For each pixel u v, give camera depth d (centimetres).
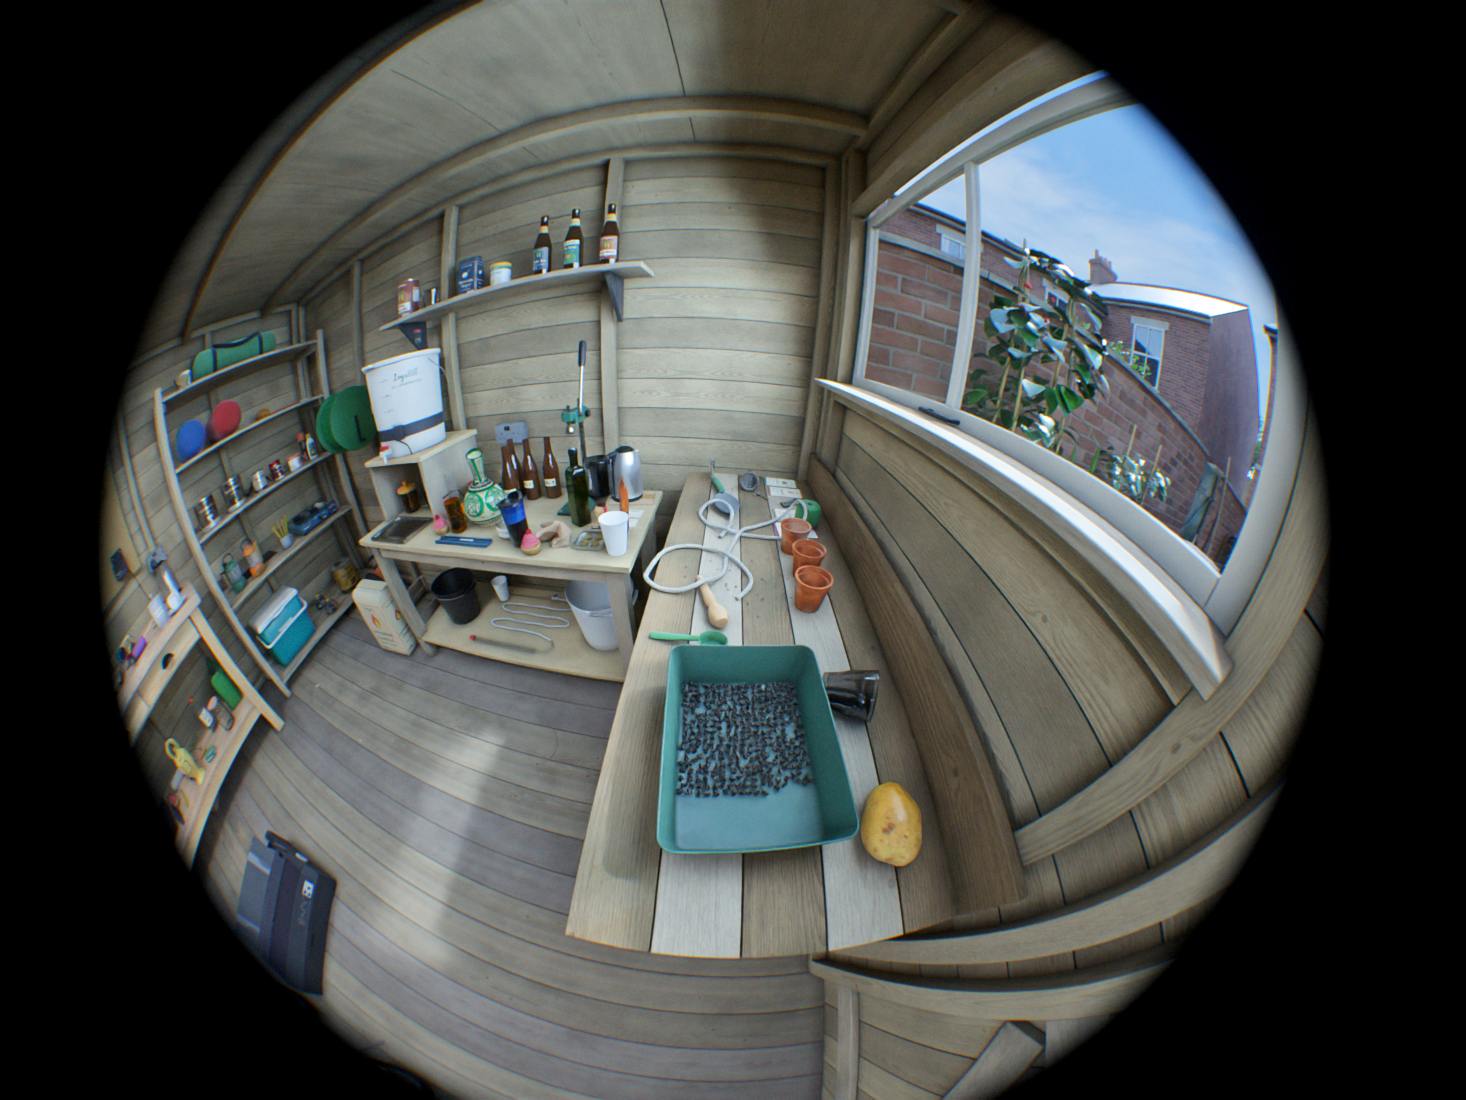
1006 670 35.0
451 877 60.1
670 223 91.1
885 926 21.5
